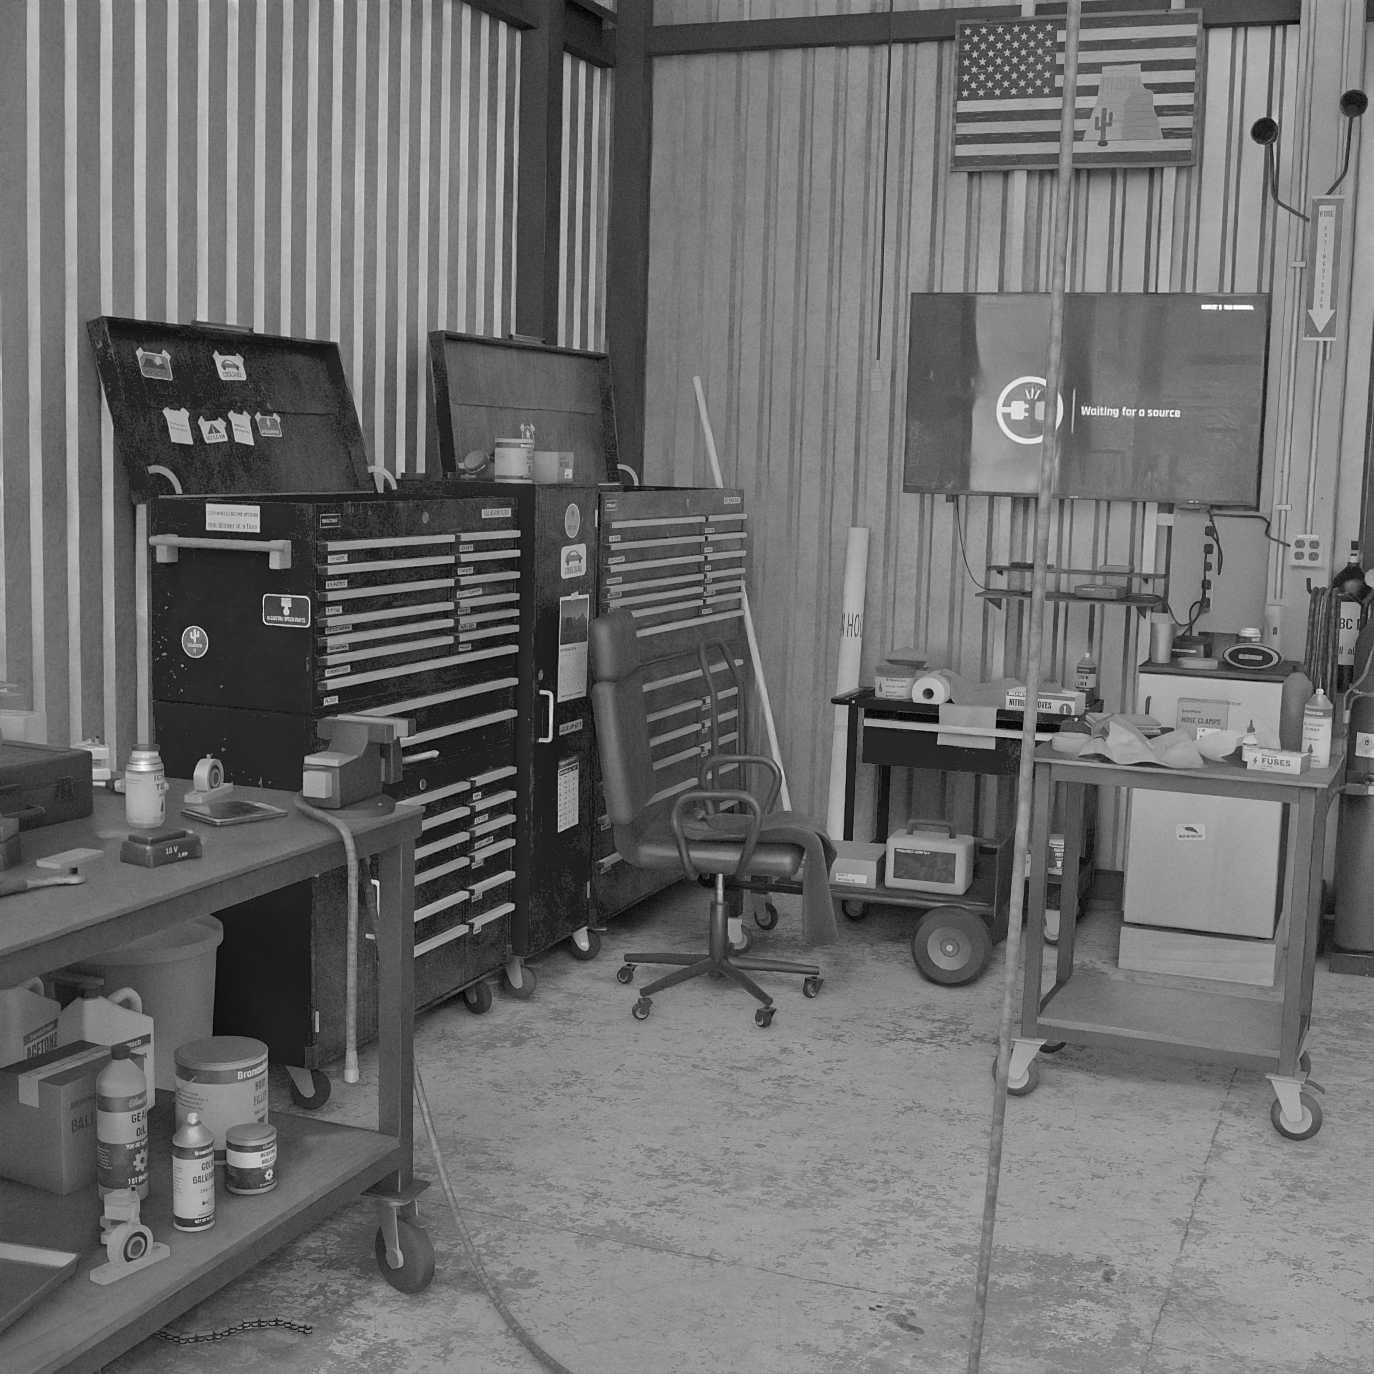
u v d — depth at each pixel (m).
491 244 6.324
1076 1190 4.107
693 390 7.101
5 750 3.250
